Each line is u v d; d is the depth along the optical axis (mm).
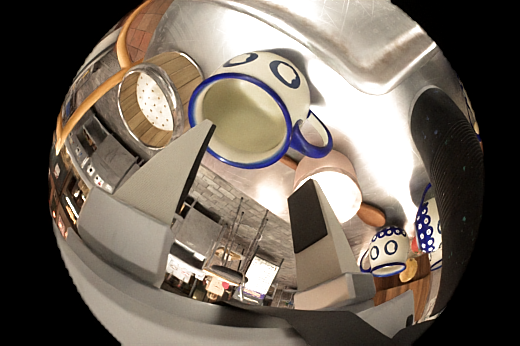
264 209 1970
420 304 387
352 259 61
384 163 200
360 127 179
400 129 158
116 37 561
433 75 82
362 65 124
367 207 252
